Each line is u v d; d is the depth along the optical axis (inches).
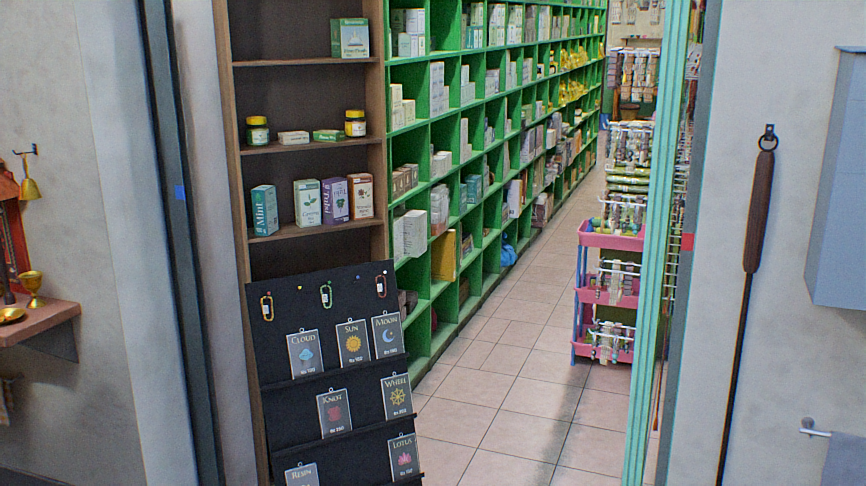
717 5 54.43
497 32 164.15
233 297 97.01
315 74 90.52
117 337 76.71
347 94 93.29
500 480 110.04
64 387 82.47
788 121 47.19
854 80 40.63
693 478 57.24
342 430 93.66
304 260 96.87
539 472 111.92
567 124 255.30
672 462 57.49
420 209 134.31
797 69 46.11
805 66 45.89
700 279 52.37
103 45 69.52
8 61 70.72
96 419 82.07
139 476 82.29
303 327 91.21
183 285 82.77
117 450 82.34
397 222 120.91
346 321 93.88
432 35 141.49
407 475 98.21
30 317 73.22
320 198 95.50
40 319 72.74
